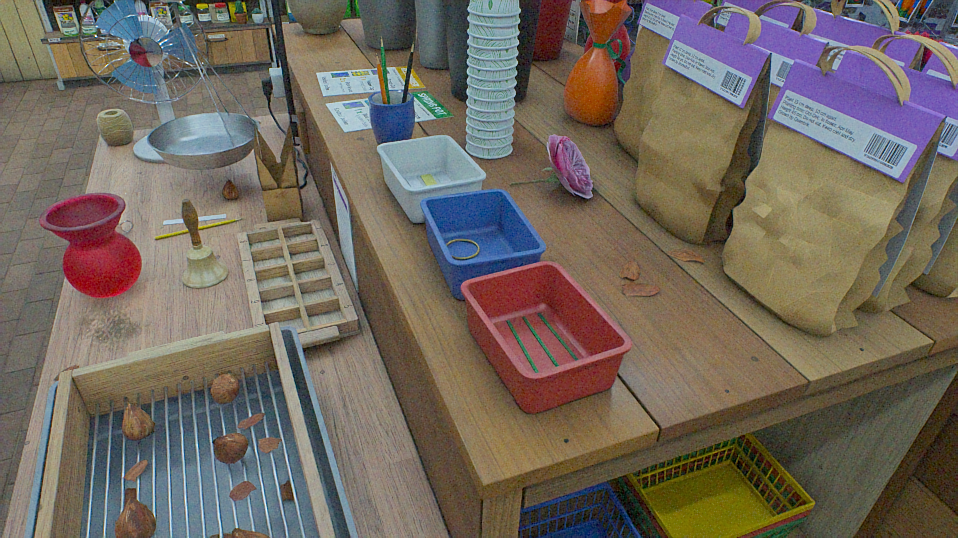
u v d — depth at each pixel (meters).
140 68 1.454
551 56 1.490
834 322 0.704
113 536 0.749
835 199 0.640
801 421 1.103
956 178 0.640
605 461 0.598
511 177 0.995
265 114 4.208
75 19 4.471
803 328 0.697
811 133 0.651
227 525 0.763
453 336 0.683
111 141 1.632
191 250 1.150
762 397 0.620
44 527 0.609
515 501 0.579
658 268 0.796
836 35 0.837
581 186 0.907
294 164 1.386
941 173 0.634
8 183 3.350
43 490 0.643
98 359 0.998
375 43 1.534
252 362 0.870
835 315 0.701
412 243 0.832
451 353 0.661
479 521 0.611
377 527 0.770
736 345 0.680
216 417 0.901
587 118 1.153
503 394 0.614
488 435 0.573
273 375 0.933
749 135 0.757
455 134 1.129
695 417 0.596
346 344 1.038
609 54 1.125
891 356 0.673
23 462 0.837
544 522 1.106
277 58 5.017
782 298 0.701
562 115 1.213
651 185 0.881
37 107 4.228
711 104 0.772
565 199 0.939
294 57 1.478
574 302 0.666
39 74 4.656
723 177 0.804
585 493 1.110
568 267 0.794
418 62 1.465
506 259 0.705
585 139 1.122
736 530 1.109
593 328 0.640
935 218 0.671
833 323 0.704
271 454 0.749
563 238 0.850
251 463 0.838
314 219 1.363
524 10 1.144
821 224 0.653
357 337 1.053
